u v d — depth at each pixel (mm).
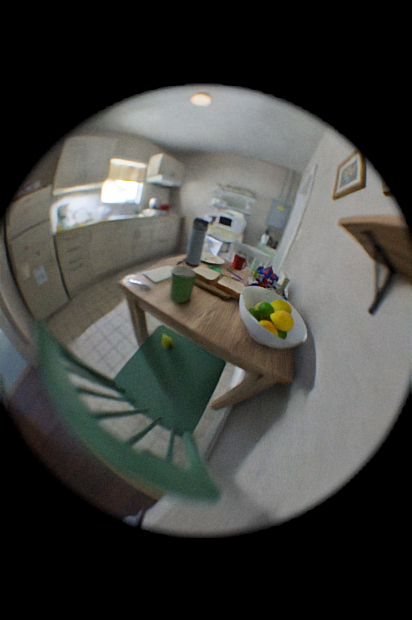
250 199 1600
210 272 557
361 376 80
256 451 206
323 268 350
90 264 1198
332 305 253
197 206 2168
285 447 141
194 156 1428
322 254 373
